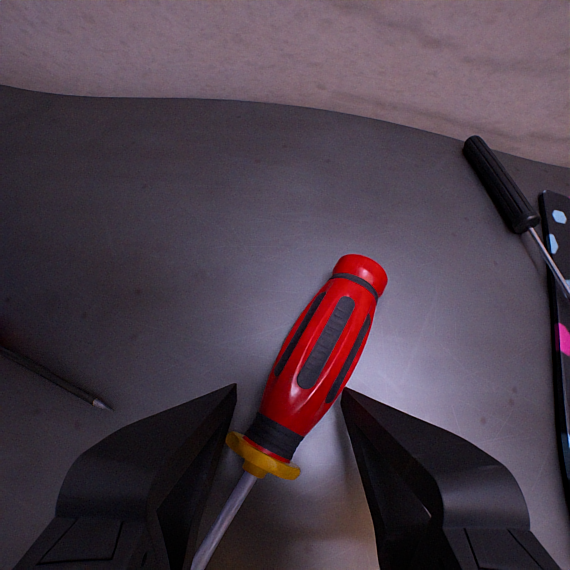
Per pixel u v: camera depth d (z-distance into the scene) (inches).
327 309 5.12
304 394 4.55
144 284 6.56
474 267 7.04
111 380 5.58
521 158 9.24
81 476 2.02
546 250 6.78
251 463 4.33
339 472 5.01
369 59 8.08
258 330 6.20
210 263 6.84
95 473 2.05
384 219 7.56
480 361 5.97
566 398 5.38
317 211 7.59
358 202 7.77
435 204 7.90
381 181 8.17
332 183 8.04
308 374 4.69
